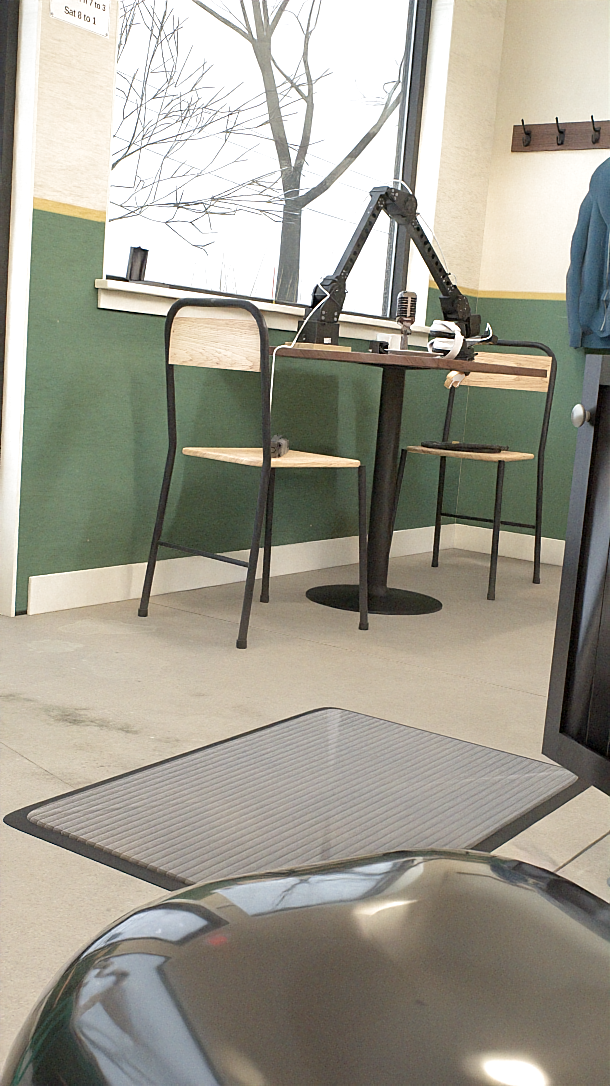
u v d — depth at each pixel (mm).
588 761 1688
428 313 4549
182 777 1981
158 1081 188
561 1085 173
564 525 4702
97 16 3010
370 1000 191
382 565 3649
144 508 3426
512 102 4693
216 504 3687
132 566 3404
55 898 1530
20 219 2946
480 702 2623
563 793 2068
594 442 1700
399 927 215
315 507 4128
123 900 1540
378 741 2258
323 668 2809
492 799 1994
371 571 3653
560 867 1765
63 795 1877
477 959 205
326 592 3689
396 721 2429
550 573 4505
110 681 2554
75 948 1407
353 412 4232
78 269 3087
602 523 1685
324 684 2668
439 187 4475
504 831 1872
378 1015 187
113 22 3057
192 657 2814
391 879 237
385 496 3615
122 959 216
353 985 195
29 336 2988
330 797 1943
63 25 2928
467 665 2952
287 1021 188
